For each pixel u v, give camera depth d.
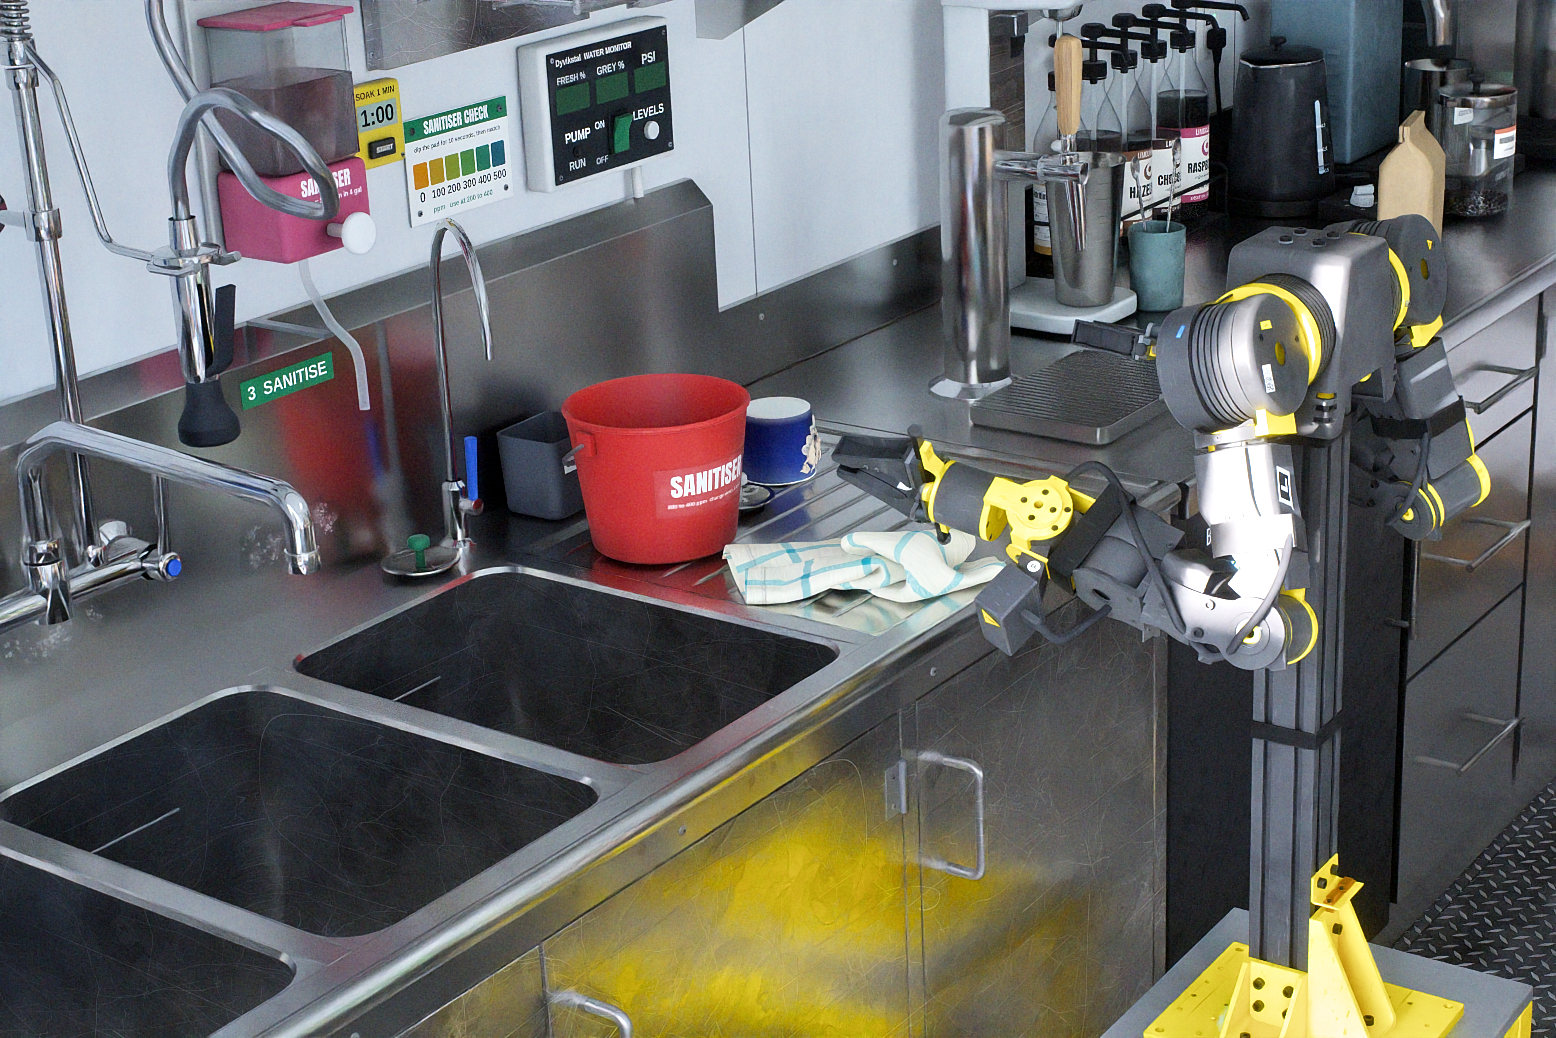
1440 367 2.342
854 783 2.208
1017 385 2.872
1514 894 3.630
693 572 2.452
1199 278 3.351
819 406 2.908
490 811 2.101
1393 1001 2.464
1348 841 3.195
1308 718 2.305
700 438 2.417
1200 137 3.588
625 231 2.730
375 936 1.799
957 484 2.192
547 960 1.902
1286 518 2.049
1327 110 3.643
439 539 2.554
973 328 2.885
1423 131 3.368
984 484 2.187
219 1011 1.844
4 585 2.145
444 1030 1.819
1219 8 3.523
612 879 1.946
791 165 3.016
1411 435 2.343
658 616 2.379
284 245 2.263
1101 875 2.623
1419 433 2.337
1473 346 3.246
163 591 2.288
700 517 2.454
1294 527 2.048
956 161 2.826
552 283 2.645
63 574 2.117
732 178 2.928
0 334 2.148
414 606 2.402
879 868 2.265
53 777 2.087
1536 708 3.688
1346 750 3.139
